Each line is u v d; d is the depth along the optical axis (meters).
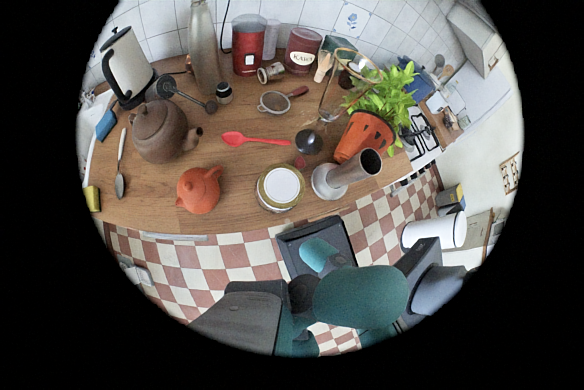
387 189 1.364
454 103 0.877
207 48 0.231
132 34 0.142
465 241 0.611
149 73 0.263
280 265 0.808
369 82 0.150
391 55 0.680
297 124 0.365
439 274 0.113
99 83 0.197
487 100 0.575
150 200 0.177
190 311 0.302
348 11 0.431
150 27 0.233
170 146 0.191
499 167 0.594
